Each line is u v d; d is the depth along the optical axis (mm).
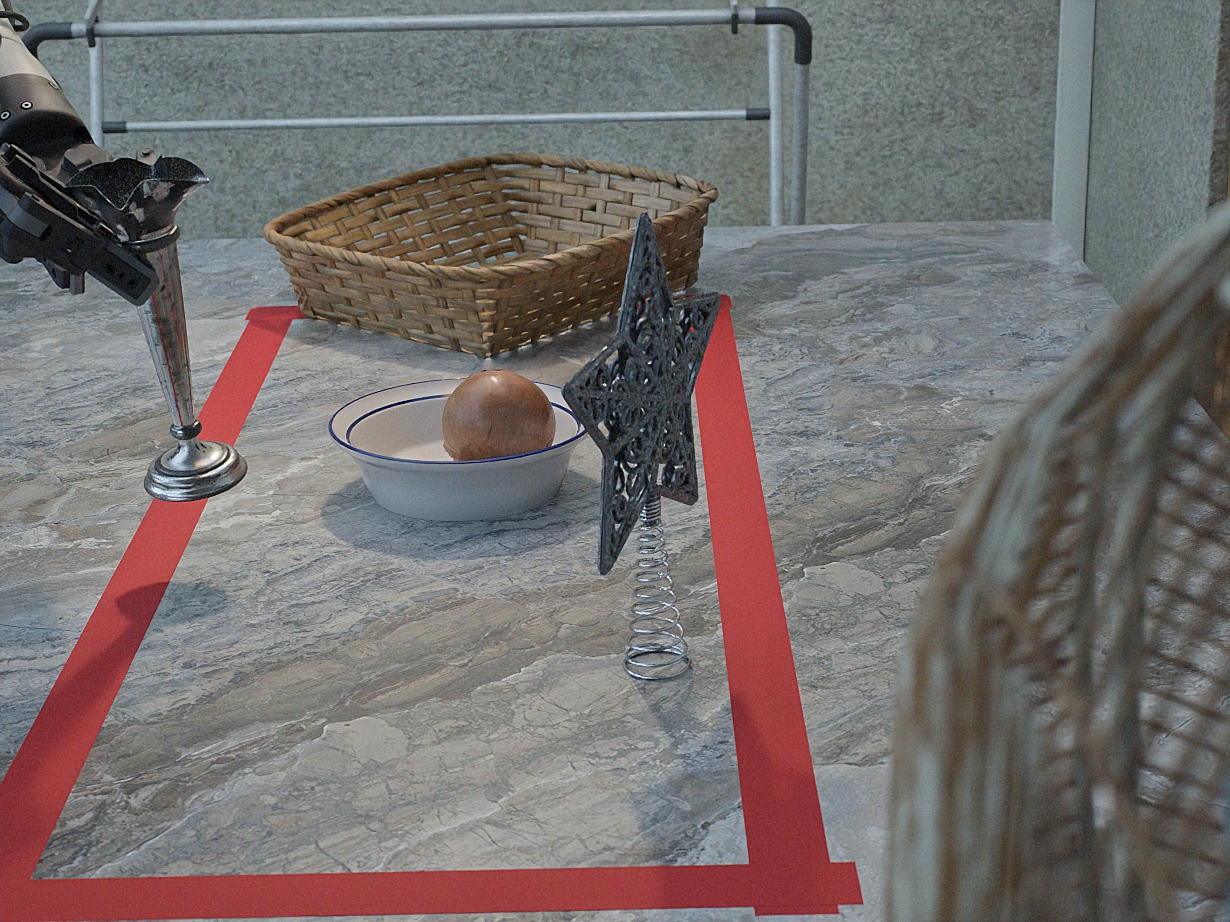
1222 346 405
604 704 1194
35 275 2087
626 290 1142
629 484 1159
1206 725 236
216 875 1032
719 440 1596
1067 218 3258
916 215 3264
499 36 3185
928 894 330
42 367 1806
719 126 3224
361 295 1854
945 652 333
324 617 1313
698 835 1058
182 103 3223
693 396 1695
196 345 1855
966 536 348
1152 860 237
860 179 3247
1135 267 2933
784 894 1005
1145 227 2870
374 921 992
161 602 1340
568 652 1259
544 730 1167
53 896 1018
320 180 3258
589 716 1181
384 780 1118
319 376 1765
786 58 3190
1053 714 268
